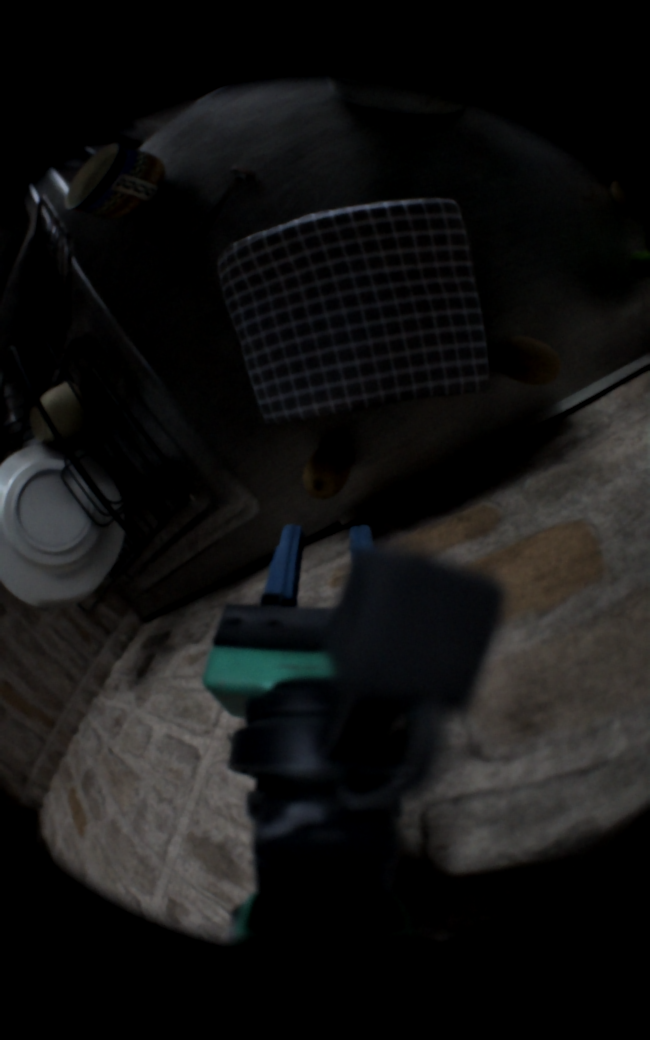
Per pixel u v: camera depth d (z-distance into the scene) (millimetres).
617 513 97
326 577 242
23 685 248
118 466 331
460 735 83
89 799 115
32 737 197
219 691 70
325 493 235
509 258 128
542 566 114
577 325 139
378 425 241
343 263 120
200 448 283
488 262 137
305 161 99
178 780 125
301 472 282
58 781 166
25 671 270
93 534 255
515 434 211
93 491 188
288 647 83
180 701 214
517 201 85
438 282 122
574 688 63
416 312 135
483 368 146
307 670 75
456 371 151
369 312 137
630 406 126
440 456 245
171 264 172
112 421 265
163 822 88
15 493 174
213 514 333
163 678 281
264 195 127
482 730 76
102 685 409
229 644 83
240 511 322
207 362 232
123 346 224
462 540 177
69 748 249
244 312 147
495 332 172
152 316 207
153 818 91
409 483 265
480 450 229
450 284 121
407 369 156
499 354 181
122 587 517
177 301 197
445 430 230
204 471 300
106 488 298
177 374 242
